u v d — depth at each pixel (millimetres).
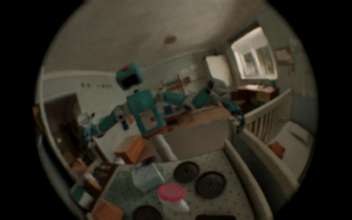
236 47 1565
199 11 670
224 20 852
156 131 522
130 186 248
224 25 1058
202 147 1474
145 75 3244
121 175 320
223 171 220
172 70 3154
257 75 1449
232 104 195
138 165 299
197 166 278
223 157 278
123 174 328
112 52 1108
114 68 1798
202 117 2741
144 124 479
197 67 3060
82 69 821
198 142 1660
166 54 2510
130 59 1836
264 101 1034
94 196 138
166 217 111
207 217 72
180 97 458
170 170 315
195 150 1472
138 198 188
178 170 299
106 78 1753
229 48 1929
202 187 193
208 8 560
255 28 532
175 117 2720
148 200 180
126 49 1300
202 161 307
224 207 97
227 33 1451
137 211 121
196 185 203
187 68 3101
